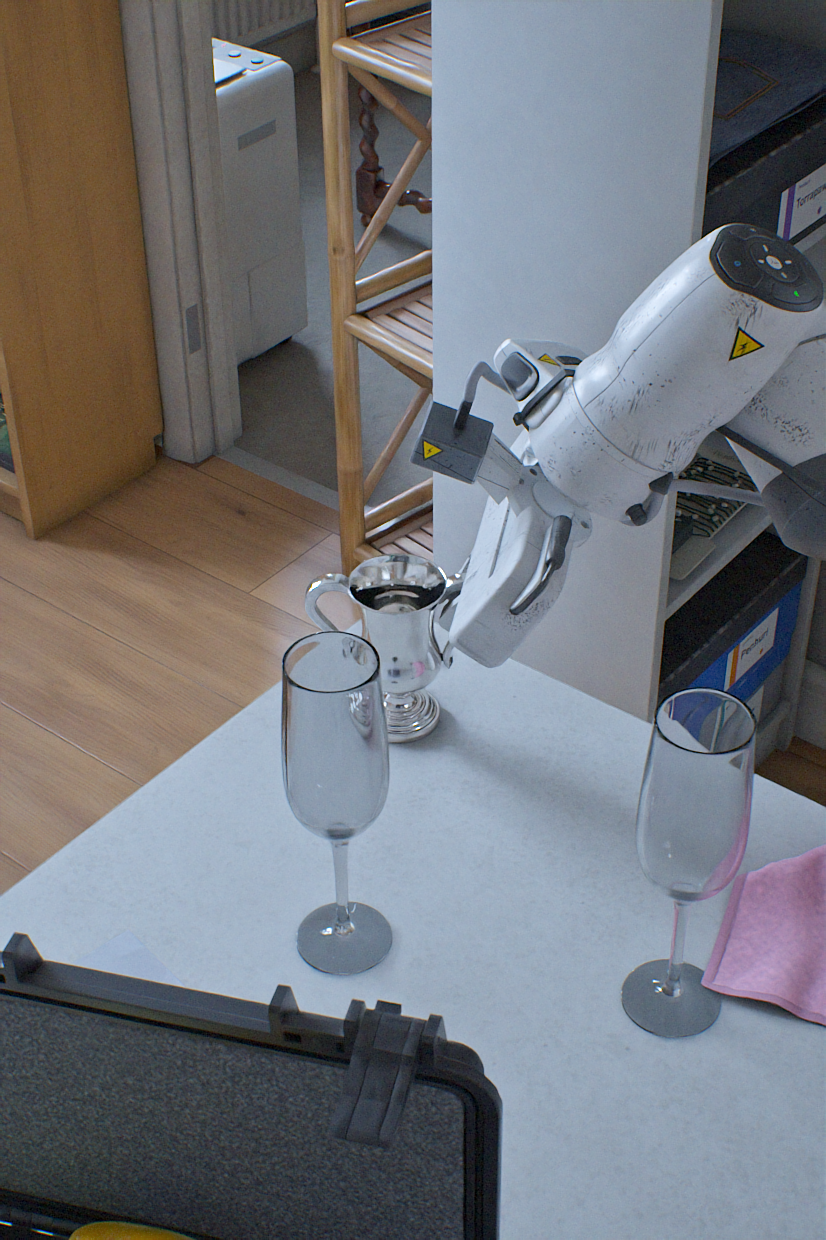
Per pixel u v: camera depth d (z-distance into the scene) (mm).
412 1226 787
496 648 1082
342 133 2182
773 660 2163
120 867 1142
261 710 1259
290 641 2495
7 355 2500
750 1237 931
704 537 1923
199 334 2729
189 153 2562
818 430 1040
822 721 2269
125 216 2580
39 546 2676
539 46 1553
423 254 2400
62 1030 758
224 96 2744
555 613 1899
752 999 1054
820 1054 1022
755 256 1002
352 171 3695
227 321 2771
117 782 2276
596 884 1127
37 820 2224
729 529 1952
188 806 1185
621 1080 1010
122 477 2792
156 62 2450
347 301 2320
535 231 1658
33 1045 771
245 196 2862
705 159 1519
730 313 990
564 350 1130
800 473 1039
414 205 3399
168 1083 763
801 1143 976
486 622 1073
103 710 2385
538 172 1622
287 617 2537
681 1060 1020
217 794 1194
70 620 2536
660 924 1101
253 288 2966
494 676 1286
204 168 2582
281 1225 815
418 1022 708
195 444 2828
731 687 2082
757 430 1066
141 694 2410
